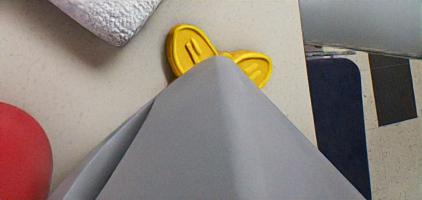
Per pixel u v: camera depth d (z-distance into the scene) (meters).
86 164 0.057
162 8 0.149
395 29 0.617
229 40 0.161
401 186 1.218
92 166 0.057
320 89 0.557
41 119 0.126
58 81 0.130
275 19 0.172
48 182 0.109
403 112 1.257
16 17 0.126
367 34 0.682
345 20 0.717
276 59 0.170
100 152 0.060
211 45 0.144
